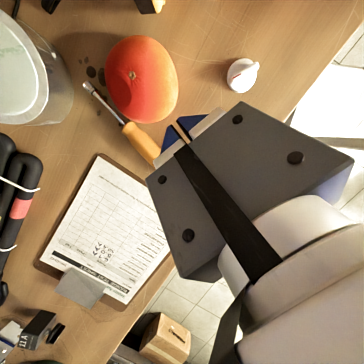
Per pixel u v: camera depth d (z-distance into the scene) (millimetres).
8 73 246
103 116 301
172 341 1547
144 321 1721
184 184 101
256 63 245
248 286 61
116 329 457
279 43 258
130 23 261
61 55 279
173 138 143
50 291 429
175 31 260
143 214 349
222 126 109
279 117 286
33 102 255
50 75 249
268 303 51
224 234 67
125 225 359
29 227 378
